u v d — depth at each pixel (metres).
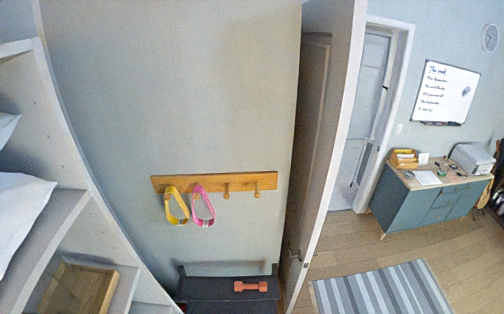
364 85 3.398
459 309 1.215
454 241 1.853
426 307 1.330
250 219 0.975
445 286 1.447
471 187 1.699
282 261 1.628
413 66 1.445
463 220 2.084
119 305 0.404
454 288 1.401
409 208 1.755
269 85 0.637
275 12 0.518
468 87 1.514
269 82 0.632
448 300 1.323
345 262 1.859
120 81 0.594
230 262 1.192
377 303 1.466
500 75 1.419
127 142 0.718
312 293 1.626
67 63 0.535
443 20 1.203
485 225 1.936
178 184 0.815
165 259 1.164
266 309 1.112
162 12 0.497
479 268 1.484
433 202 1.747
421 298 1.412
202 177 0.801
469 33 1.230
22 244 0.220
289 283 1.308
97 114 0.648
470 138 1.875
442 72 1.448
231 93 0.646
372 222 2.256
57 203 0.306
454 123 1.676
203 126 0.703
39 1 0.400
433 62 1.401
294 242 1.158
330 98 0.591
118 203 0.890
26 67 0.210
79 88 0.588
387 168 1.939
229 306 1.129
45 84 0.232
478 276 1.414
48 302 0.359
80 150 0.722
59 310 0.351
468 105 1.624
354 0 0.379
